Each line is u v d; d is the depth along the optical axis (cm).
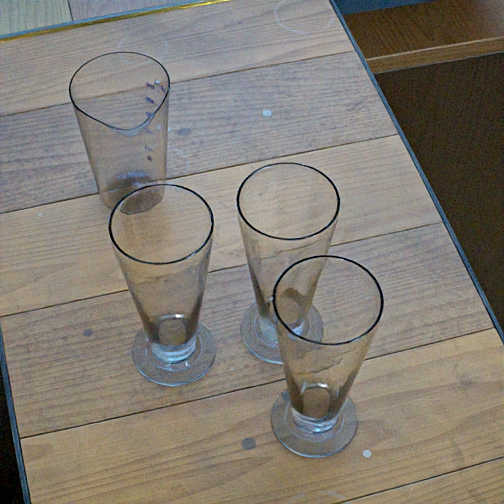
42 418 90.3
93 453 88.2
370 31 147.3
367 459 88.0
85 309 97.6
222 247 102.4
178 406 91.2
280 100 115.4
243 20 124.0
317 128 112.7
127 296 98.6
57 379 92.8
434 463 87.7
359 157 110.1
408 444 88.9
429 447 88.7
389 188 107.4
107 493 85.9
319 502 85.5
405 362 94.2
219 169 109.0
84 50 120.6
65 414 90.6
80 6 125.8
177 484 86.5
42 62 119.3
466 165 168.6
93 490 86.0
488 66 151.3
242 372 93.5
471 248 188.3
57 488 86.0
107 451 88.3
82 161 109.5
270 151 110.5
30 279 99.8
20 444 89.3
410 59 145.8
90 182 107.6
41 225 104.0
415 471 87.3
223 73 118.2
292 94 116.0
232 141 111.4
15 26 123.5
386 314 97.5
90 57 119.8
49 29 122.7
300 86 116.8
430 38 146.6
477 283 99.7
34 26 123.4
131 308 97.8
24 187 107.2
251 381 92.9
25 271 100.4
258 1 126.4
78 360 94.1
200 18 124.3
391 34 147.0
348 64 119.2
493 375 93.3
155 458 88.0
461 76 151.4
